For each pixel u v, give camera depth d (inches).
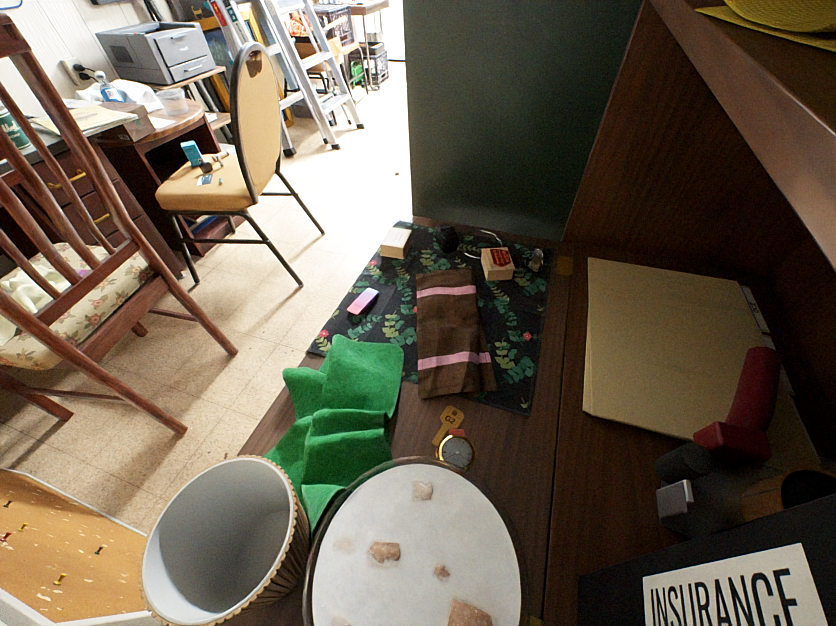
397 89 147.59
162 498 41.04
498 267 21.67
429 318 19.99
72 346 33.52
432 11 19.58
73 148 30.96
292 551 9.59
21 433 46.93
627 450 14.92
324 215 82.01
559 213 25.50
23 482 39.01
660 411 15.61
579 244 24.73
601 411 15.67
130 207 54.50
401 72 165.67
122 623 18.99
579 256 23.82
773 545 5.04
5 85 62.11
